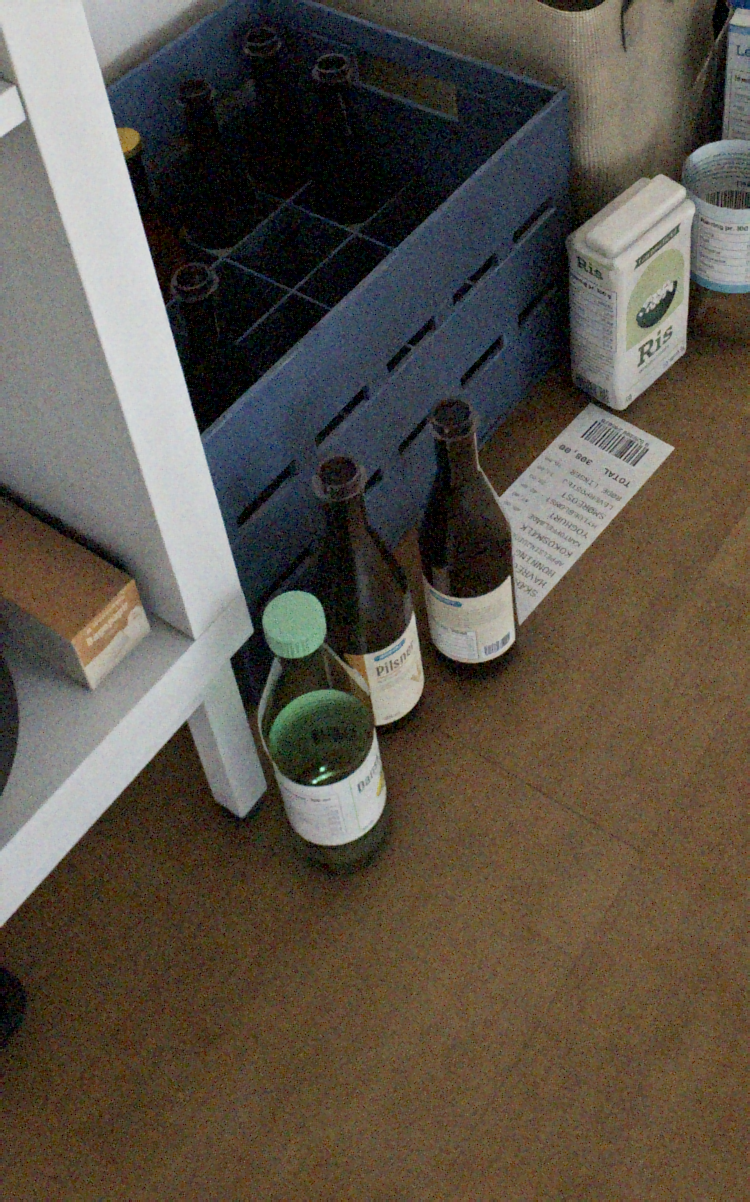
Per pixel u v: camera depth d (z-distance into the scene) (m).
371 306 0.946
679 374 1.206
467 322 1.066
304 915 0.893
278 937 0.884
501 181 1.036
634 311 1.119
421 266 0.983
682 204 1.118
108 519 0.765
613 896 0.893
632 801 0.937
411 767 0.961
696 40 1.229
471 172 1.182
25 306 0.673
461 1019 0.845
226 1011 0.854
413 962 0.870
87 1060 0.838
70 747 0.751
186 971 0.872
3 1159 0.803
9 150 0.595
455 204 0.993
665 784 0.944
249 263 1.198
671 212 1.111
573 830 0.924
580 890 0.896
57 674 0.783
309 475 0.953
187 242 1.184
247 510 1.028
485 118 1.136
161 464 0.715
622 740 0.968
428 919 0.888
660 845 0.914
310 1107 0.815
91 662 0.765
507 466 1.143
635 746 0.964
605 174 1.162
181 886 0.910
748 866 0.902
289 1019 0.849
